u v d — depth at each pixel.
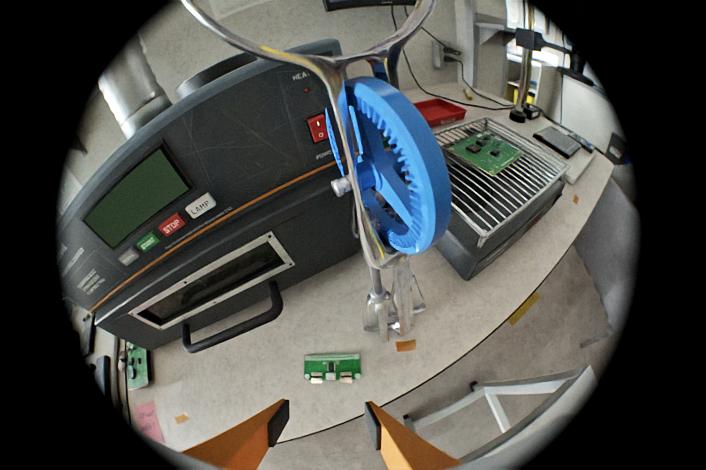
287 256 0.213
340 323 0.248
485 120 0.332
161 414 0.177
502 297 0.220
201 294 0.216
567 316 0.788
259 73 0.116
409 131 0.050
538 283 0.214
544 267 0.224
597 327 0.654
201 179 0.147
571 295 0.846
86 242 0.108
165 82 0.383
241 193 0.173
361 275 0.284
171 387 0.209
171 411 0.182
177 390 0.206
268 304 0.281
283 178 0.183
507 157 0.242
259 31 0.416
